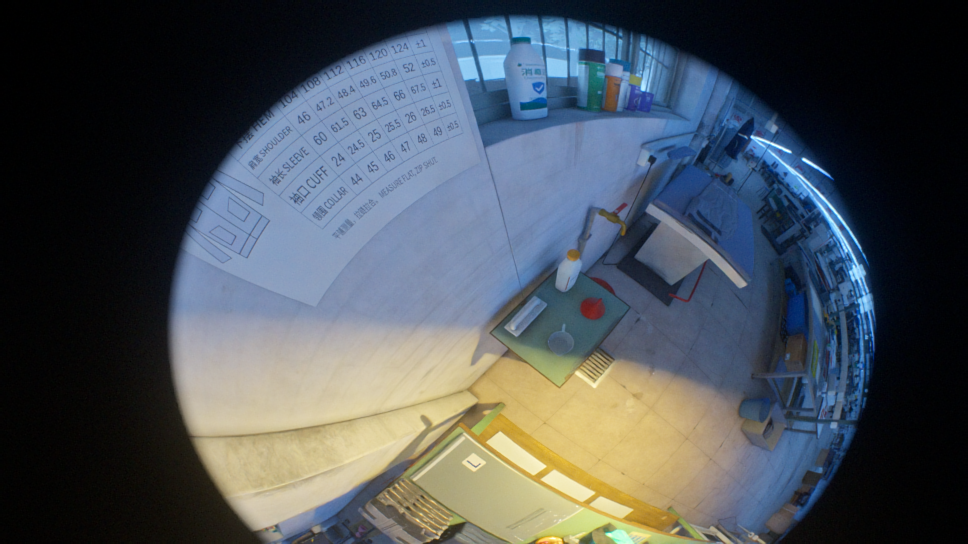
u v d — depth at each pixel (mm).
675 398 1170
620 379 1257
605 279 1435
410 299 314
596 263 1472
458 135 131
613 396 1235
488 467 529
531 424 1243
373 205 142
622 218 1053
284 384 153
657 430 1128
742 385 1078
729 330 1221
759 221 1480
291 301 126
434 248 272
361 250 174
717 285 1329
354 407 363
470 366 952
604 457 1128
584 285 702
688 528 478
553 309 691
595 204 582
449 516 455
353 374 301
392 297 275
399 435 477
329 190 88
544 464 973
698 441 1037
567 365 643
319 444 222
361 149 77
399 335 356
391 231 190
